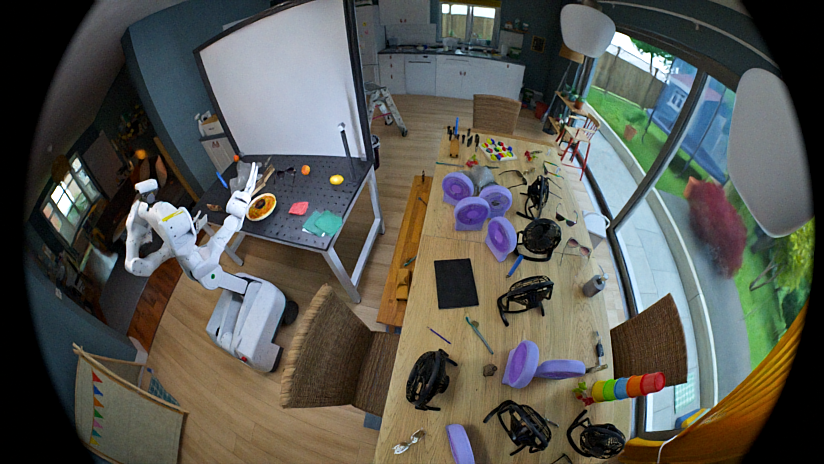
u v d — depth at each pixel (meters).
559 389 0.685
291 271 1.849
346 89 1.126
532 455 0.536
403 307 1.218
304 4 0.725
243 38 0.847
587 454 0.476
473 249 1.100
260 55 0.955
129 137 1.815
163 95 1.129
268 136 1.473
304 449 1.001
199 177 1.935
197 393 1.074
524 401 0.676
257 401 1.163
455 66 3.547
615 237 1.926
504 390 0.712
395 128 3.288
